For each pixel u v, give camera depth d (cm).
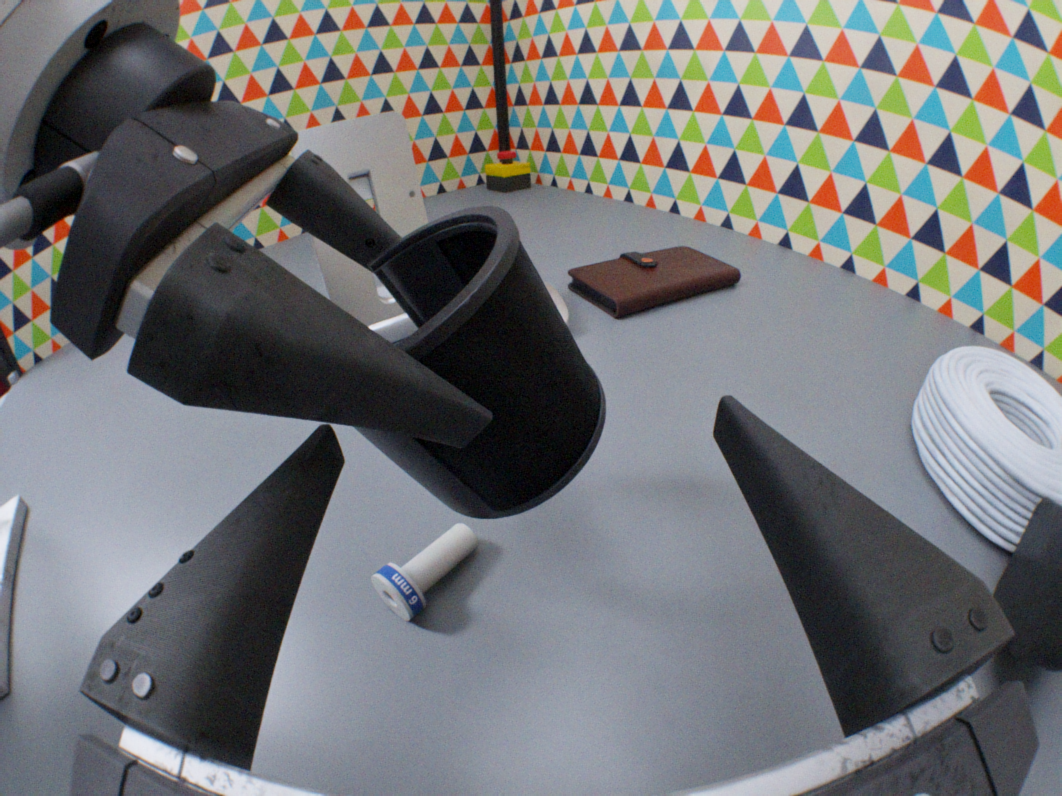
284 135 11.7
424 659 16.5
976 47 21.5
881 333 36.9
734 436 9.5
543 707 14.9
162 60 5.8
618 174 74.0
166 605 5.1
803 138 46.5
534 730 14.1
